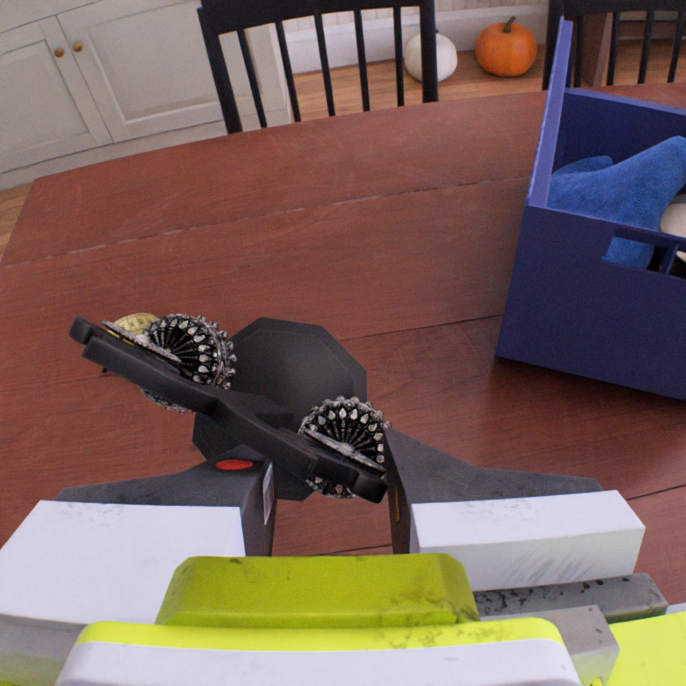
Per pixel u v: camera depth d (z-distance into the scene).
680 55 2.190
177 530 0.082
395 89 2.157
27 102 1.791
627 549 0.079
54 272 0.619
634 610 0.074
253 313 0.544
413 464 0.113
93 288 0.593
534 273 0.362
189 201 0.665
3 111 1.798
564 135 0.576
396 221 0.600
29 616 0.062
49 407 0.502
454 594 0.055
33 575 0.070
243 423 0.111
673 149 0.404
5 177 2.042
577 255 0.335
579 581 0.081
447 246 0.569
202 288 0.572
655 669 0.063
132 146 2.033
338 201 0.631
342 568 0.058
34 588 0.068
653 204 0.402
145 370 0.112
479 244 0.566
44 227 0.676
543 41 2.299
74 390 0.511
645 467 0.403
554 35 0.781
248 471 0.110
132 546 0.078
